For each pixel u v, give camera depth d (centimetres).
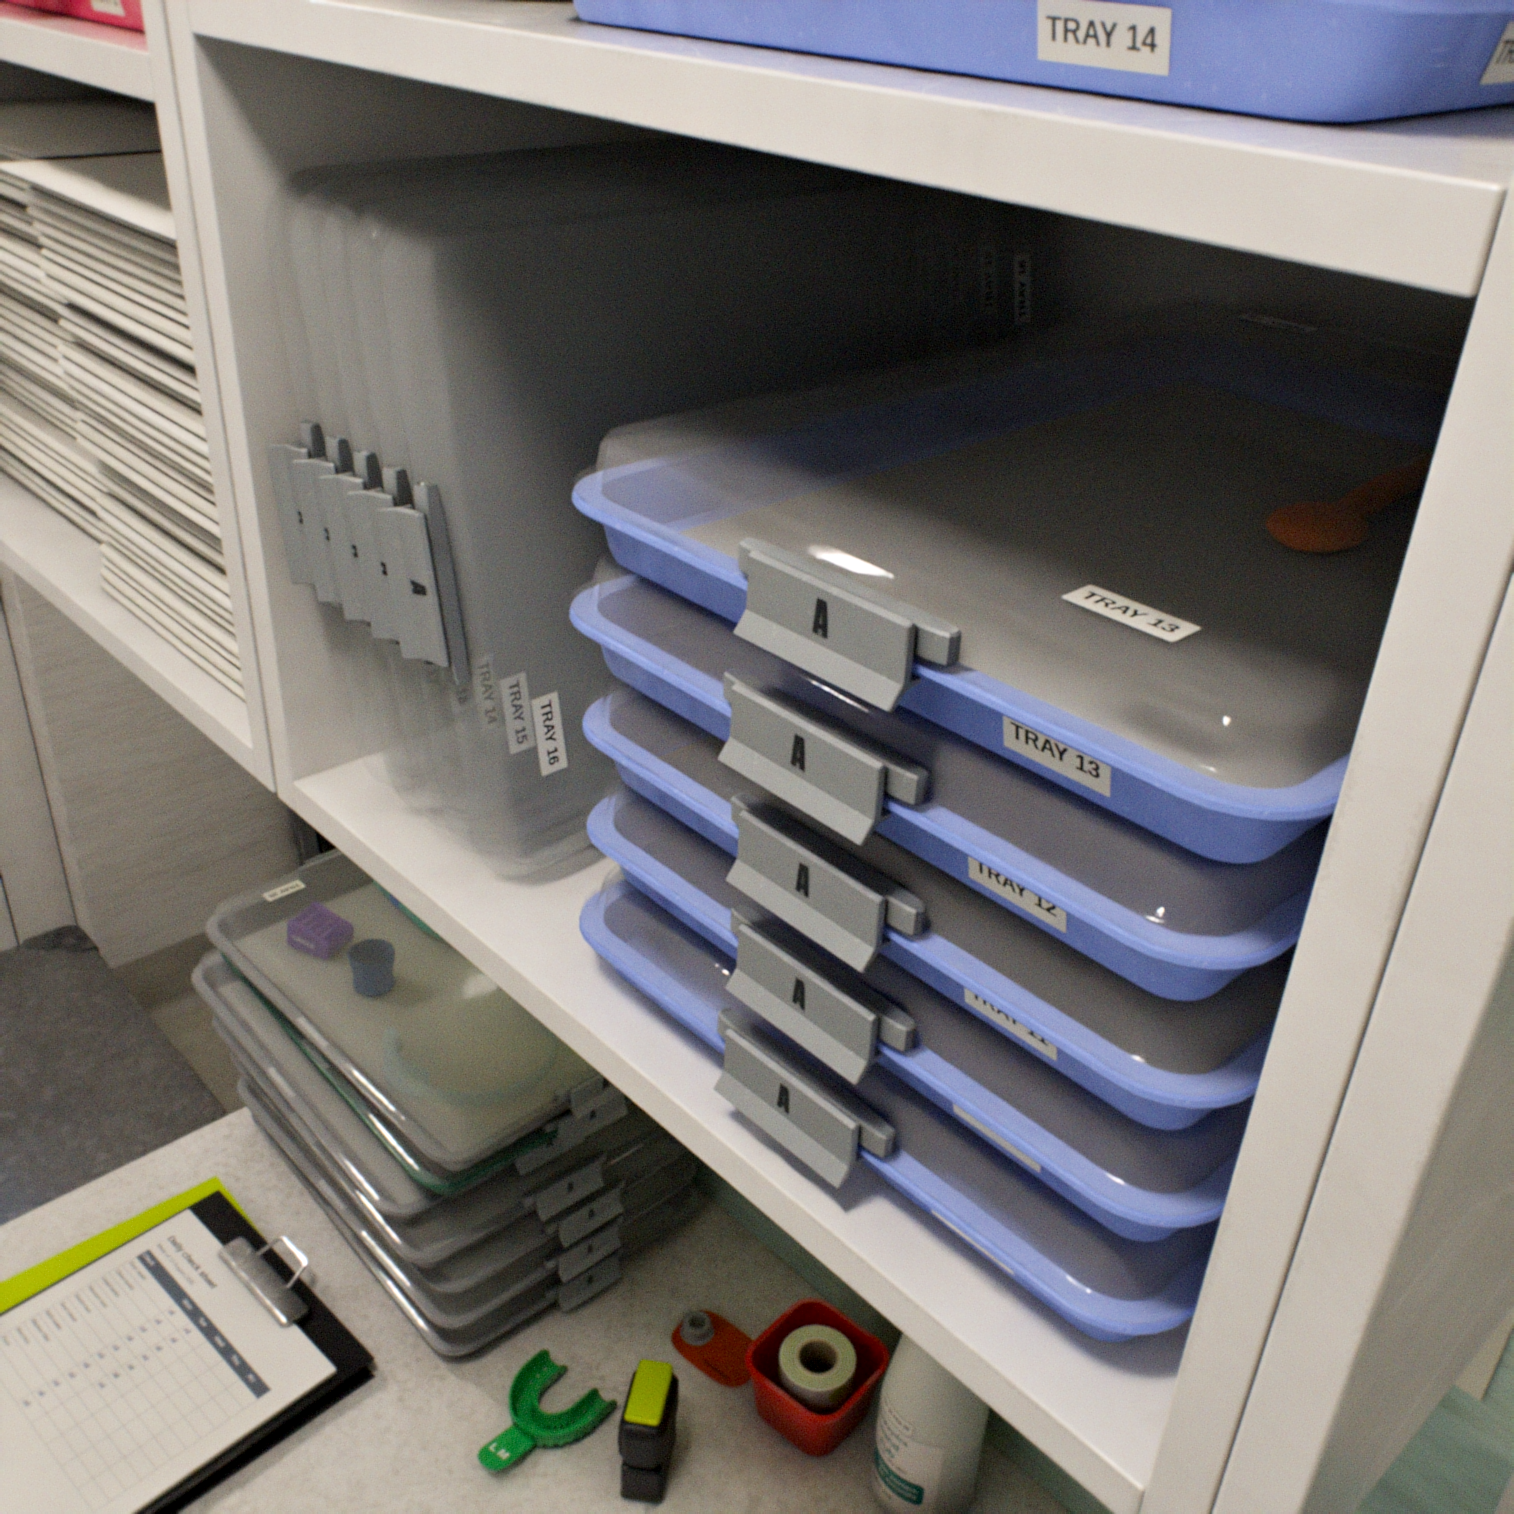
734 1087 45.3
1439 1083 26.2
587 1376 108.9
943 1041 43.5
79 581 78.8
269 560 57.6
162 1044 215.4
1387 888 25.9
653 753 49.5
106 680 240.5
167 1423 101.7
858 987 40.9
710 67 31.6
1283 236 23.6
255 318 53.4
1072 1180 36.6
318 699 61.7
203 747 257.6
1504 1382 72.0
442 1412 105.9
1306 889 34.1
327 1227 119.9
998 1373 38.9
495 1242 108.8
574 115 59.2
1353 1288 29.0
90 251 64.6
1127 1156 39.8
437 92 54.8
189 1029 269.7
